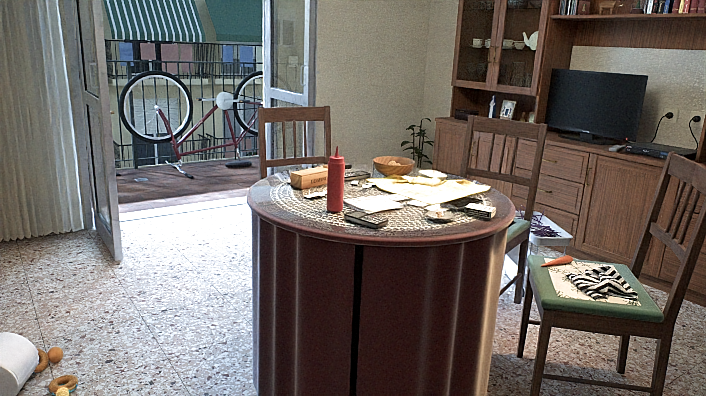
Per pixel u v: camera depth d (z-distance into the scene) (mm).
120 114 4655
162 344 2273
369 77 4537
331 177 1656
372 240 1489
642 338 2486
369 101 4600
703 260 2745
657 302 2852
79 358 2151
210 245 3364
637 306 1764
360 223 1585
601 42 3490
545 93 3621
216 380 2051
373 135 4719
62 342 2256
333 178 1654
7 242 3274
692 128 3122
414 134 4994
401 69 4712
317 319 1629
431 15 4724
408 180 2059
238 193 4503
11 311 2484
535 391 1874
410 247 1523
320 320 1631
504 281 3028
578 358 2302
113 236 3010
